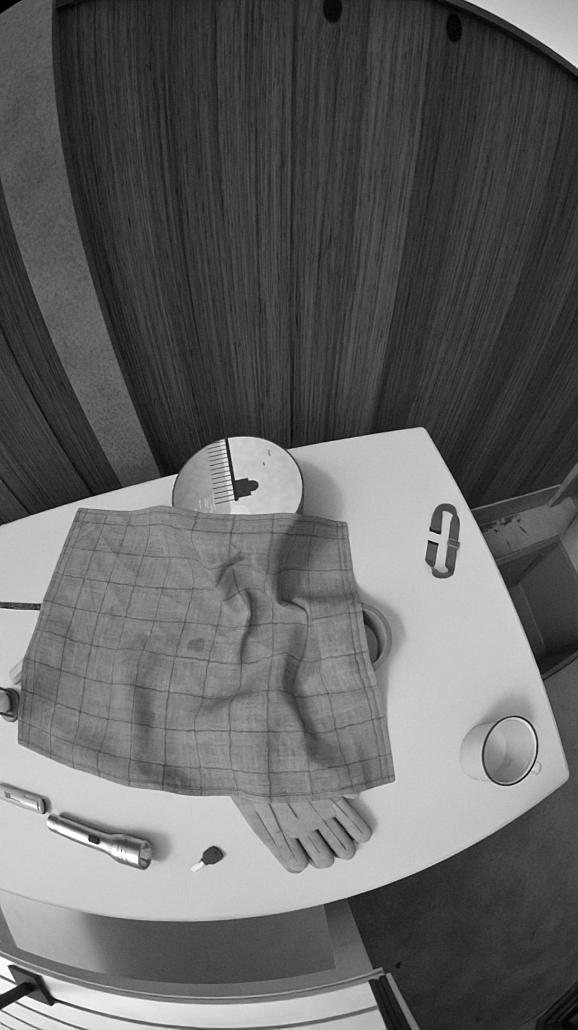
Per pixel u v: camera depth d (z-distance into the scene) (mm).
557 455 1178
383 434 690
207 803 371
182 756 400
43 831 304
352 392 712
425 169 348
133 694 422
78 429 577
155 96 193
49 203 240
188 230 372
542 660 1118
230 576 483
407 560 556
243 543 452
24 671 417
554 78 146
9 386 441
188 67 170
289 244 429
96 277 372
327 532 566
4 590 497
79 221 287
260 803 360
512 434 980
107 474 693
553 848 759
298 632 491
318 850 326
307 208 388
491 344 670
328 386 682
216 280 450
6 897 420
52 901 237
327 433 792
